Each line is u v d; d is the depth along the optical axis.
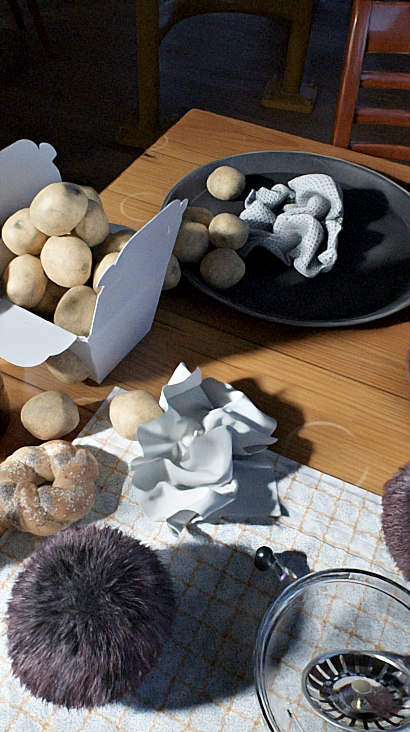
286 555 0.496
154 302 0.625
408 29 1.158
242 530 0.509
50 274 0.543
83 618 0.371
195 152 0.912
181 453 0.545
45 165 0.582
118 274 0.487
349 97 1.211
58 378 0.581
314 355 0.650
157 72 2.213
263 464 0.532
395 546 0.451
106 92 2.645
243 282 0.715
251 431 0.538
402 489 0.456
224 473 0.501
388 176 0.892
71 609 0.370
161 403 0.541
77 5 3.298
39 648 0.364
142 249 0.501
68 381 0.581
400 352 0.659
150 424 0.527
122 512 0.516
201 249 0.702
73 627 0.368
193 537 0.503
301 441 0.576
